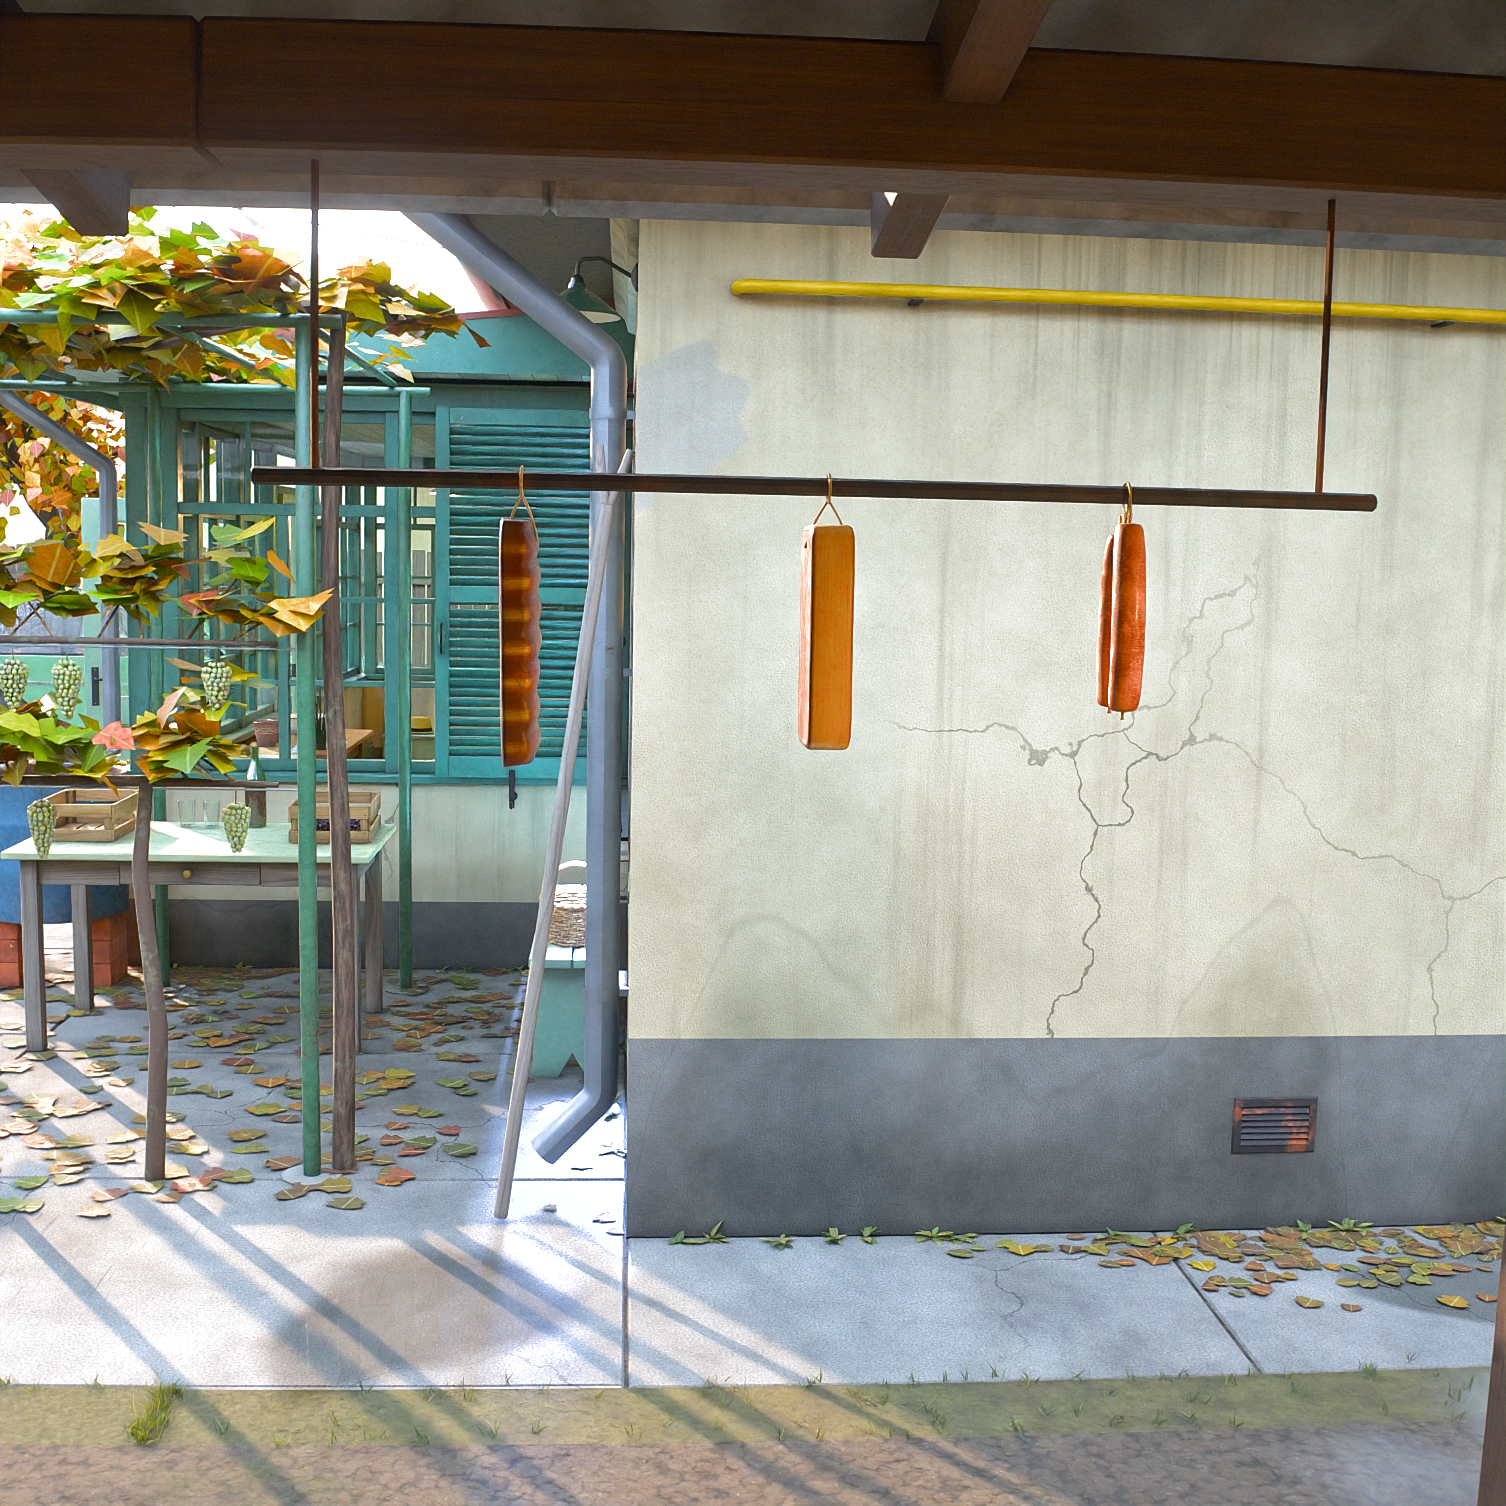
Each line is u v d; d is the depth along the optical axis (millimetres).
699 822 4470
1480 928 4662
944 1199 4640
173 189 2061
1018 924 4565
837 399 4370
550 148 1579
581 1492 3315
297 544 4746
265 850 6114
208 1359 3816
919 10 1865
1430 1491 3352
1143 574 1673
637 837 4463
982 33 1458
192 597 4760
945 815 4516
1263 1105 4669
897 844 4515
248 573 4757
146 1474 3324
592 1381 3771
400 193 2081
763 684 4441
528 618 1630
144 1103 5568
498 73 1567
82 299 4372
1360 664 4550
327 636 4837
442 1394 3692
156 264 4554
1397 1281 4352
